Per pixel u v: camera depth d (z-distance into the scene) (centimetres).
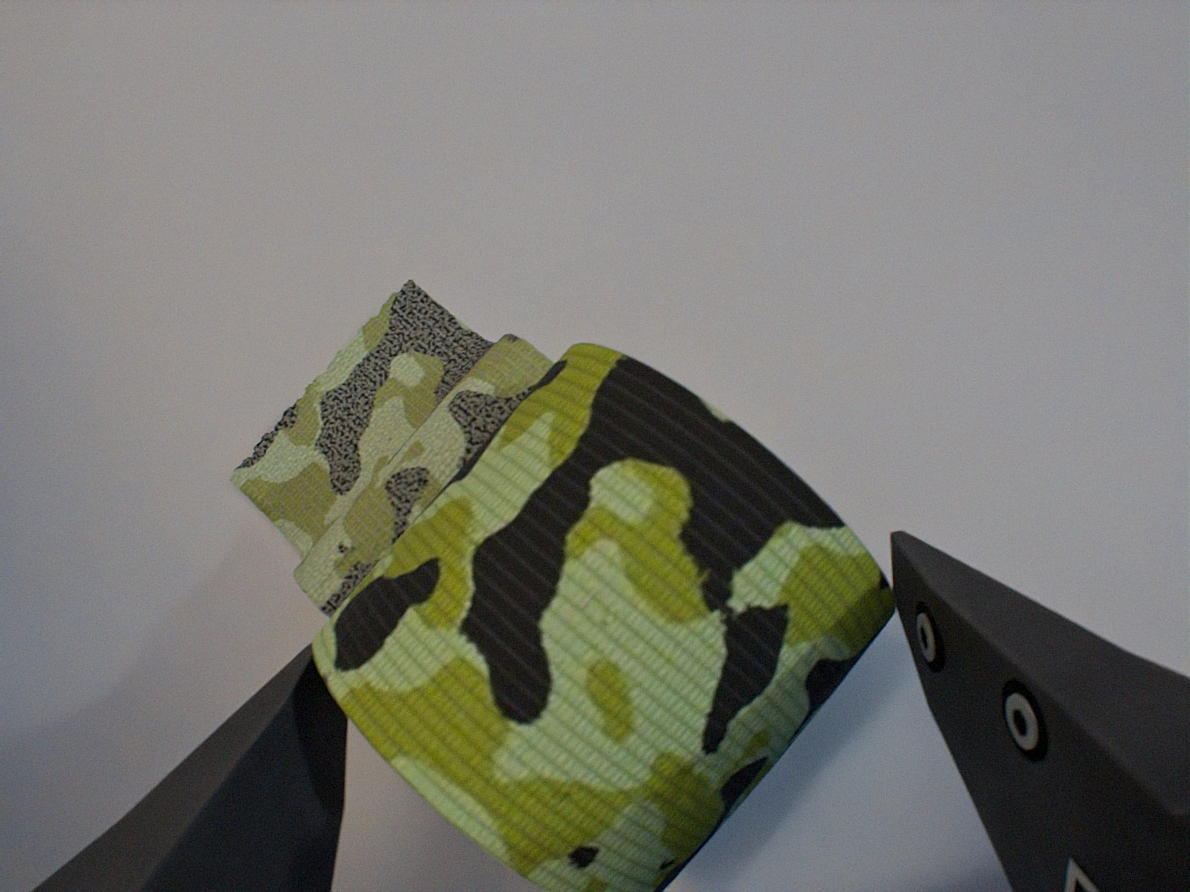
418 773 8.3
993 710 7.8
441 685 8.6
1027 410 14.3
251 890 8.0
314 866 9.2
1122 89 16.1
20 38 20.7
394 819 13.5
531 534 9.1
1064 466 14.0
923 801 12.7
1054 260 15.1
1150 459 13.8
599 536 8.9
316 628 14.6
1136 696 6.1
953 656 8.5
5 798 14.1
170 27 19.6
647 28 17.6
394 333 15.8
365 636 9.4
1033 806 7.2
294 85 18.2
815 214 15.8
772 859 12.7
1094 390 14.3
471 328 15.9
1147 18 16.6
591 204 16.4
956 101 16.3
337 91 18.0
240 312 16.6
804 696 9.5
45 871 13.6
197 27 19.4
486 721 8.4
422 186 16.9
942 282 15.2
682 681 8.6
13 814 14.0
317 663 9.6
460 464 12.7
